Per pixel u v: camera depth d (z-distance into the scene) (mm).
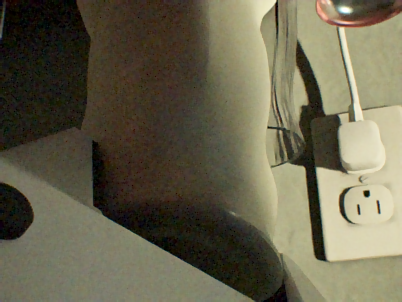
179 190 113
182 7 149
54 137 114
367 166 477
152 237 126
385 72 522
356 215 473
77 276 64
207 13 149
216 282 79
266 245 115
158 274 73
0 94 626
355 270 465
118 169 120
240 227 111
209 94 131
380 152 470
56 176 102
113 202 113
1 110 617
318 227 486
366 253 463
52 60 625
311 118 523
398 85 514
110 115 133
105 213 111
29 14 658
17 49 643
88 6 176
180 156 119
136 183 116
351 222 475
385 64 524
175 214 110
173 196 111
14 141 598
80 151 116
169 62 136
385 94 514
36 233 65
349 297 459
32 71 626
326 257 470
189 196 111
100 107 138
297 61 548
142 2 154
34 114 604
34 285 60
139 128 123
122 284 68
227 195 117
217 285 79
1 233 61
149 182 116
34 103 609
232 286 132
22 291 59
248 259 117
